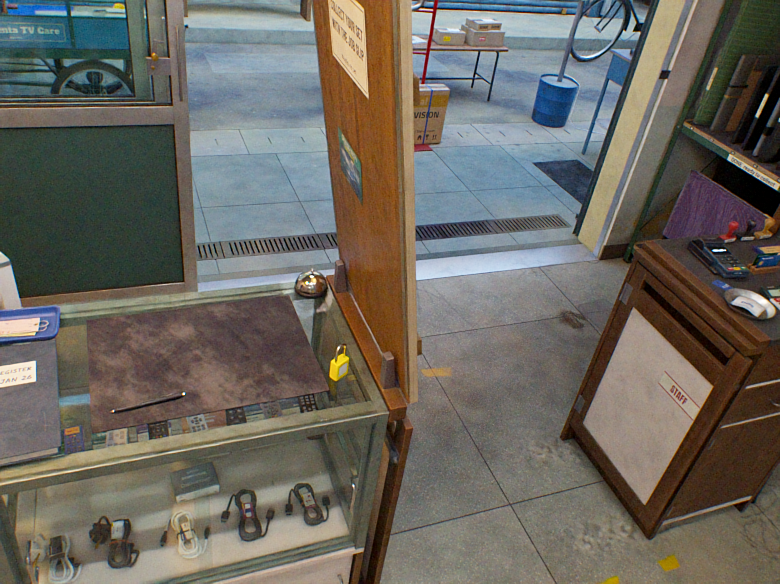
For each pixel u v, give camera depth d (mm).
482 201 4189
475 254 3664
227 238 3485
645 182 3535
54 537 1518
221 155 4257
